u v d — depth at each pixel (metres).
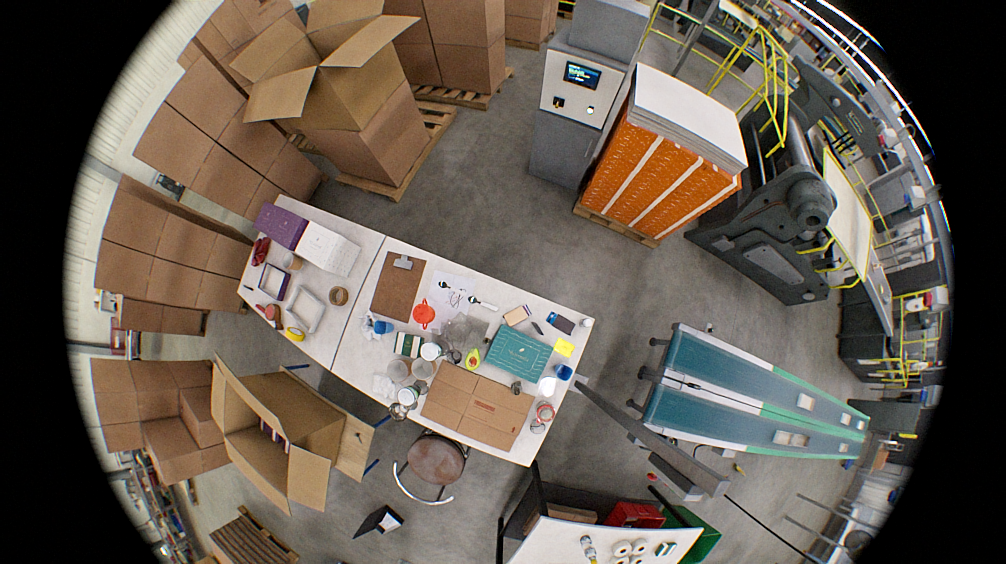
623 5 0.574
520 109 2.273
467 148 2.180
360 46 0.750
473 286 1.169
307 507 1.554
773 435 0.922
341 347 1.118
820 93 0.563
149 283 0.655
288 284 1.173
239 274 1.718
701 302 1.933
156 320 1.029
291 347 1.866
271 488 0.804
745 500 1.509
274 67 0.803
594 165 1.878
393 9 1.211
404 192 2.101
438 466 1.228
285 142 1.435
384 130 1.473
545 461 1.726
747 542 1.315
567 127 1.371
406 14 1.278
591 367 1.854
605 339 1.889
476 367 1.075
